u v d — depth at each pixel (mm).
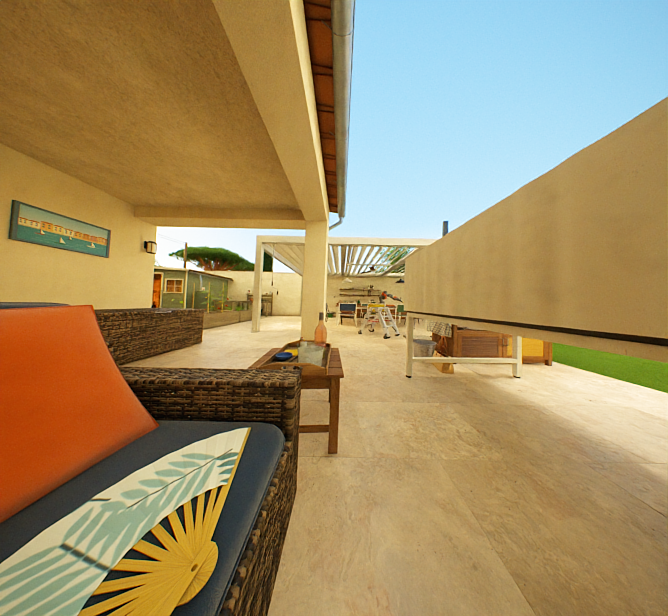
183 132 1295
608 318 391
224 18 677
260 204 2235
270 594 354
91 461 307
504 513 526
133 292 2365
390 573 404
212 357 1908
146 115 1180
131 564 199
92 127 1271
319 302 2304
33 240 1575
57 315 353
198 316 2463
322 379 734
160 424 430
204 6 737
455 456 722
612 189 395
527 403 1130
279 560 404
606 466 690
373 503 545
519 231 590
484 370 1693
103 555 205
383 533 475
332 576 398
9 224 1470
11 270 1486
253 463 333
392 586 386
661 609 364
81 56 898
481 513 525
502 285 648
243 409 476
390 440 799
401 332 3877
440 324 1990
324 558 426
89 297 1953
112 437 334
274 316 7365
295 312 7687
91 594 177
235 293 7708
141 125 1249
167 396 477
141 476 296
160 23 785
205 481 291
